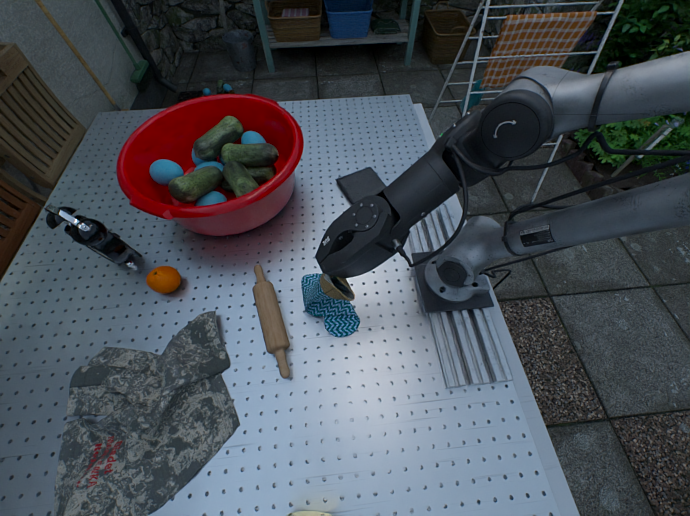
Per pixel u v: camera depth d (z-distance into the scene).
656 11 1.720
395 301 0.575
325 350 0.526
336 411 0.476
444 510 0.412
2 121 1.099
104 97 1.829
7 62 1.118
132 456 0.415
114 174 0.757
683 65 0.193
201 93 2.545
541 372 1.364
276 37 2.541
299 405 0.481
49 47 1.484
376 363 0.515
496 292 1.572
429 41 2.773
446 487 0.426
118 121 0.872
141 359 0.516
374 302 0.574
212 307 0.569
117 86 1.953
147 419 0.419
